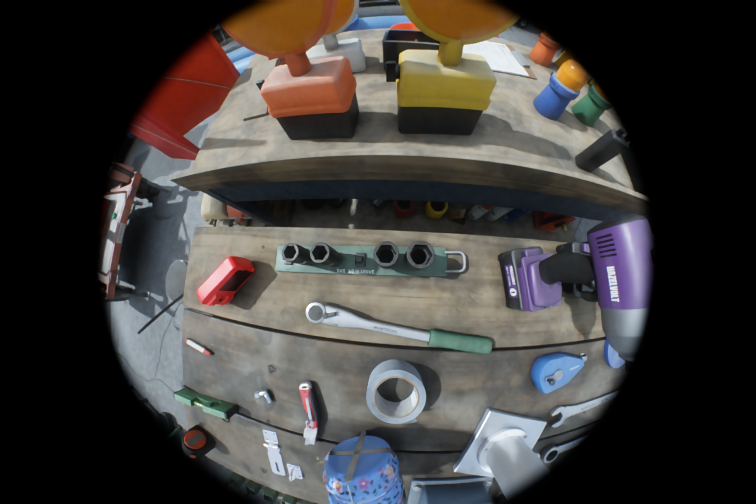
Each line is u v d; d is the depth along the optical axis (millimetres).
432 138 337
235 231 407
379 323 316
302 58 211
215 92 508
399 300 346
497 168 279
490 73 206
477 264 344
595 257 145
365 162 306
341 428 308
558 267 212
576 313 302
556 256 219
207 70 415
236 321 381
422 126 320
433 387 310
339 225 928
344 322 318
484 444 258
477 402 295
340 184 414
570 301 309
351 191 446
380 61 401
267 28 148
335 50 344
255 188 439
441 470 270
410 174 332
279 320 358
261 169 329
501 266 332
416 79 226
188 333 372
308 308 322
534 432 253
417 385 275
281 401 327
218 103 556
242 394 334
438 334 303
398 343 331
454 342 297
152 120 263
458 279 343
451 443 282
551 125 324
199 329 371
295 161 307
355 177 356
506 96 348
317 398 323
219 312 374
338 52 344
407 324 336
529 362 298
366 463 206
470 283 339
